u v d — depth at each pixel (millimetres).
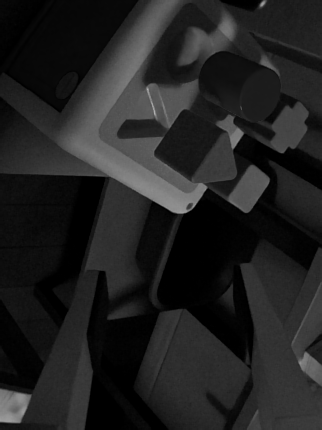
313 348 986
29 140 504
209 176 327
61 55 393
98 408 2251
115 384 1407
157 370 2189
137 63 352
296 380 116
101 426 2331
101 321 154
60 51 396
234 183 363
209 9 363
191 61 391
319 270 892
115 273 1597
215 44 381
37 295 1725
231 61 325
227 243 1675
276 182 1732
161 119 395
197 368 2025
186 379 2072
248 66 316
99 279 163
